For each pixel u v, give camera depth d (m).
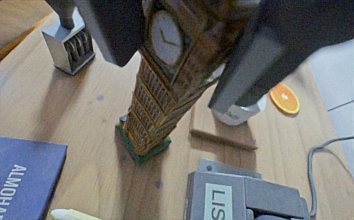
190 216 0.165
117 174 0.181
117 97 0.223
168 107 0.092
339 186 0.285
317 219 0.240
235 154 0.244
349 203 0.275
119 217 0.164
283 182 0.250
